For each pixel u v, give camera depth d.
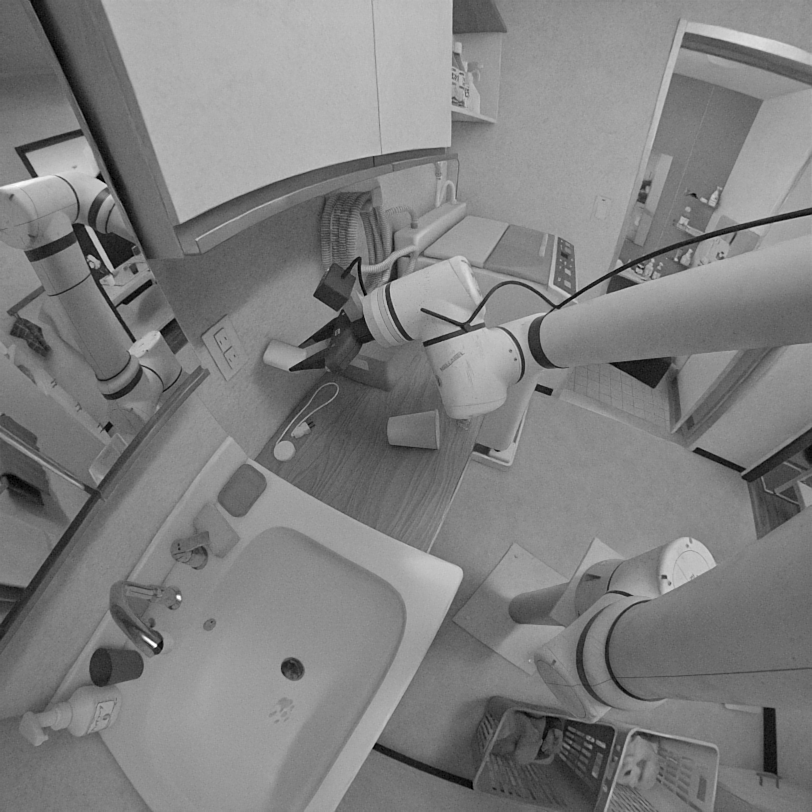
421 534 0.555
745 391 0.974
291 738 0.341
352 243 0.584
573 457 1.508
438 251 0.850
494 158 0.953
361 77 0.229
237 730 0.332
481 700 0.794
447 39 0.310
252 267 0.489
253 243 0.466
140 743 0.206
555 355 0.381
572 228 1.030
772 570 0.077
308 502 0.560
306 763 0.303
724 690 0.080
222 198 0.185
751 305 0.124
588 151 0.749
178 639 0.353
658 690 0.136
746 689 0.067
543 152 0.841
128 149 0.116
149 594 0.338
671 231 1.711
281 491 0.574
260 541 0.527
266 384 0.648
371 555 0.494
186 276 0.368
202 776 0.215
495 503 1.380
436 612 0.424
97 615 0.283
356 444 0.691
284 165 0.223
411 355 0.834
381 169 0.337
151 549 0.394
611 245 0.987
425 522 0.571
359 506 0.596
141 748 0.201
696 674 0.101
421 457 0.665
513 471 1.483
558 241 0.982
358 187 0.658
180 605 0.398
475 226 1.026
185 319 0.398
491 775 0.567
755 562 0.093
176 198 0.149
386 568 0.478
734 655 0.079
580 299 1.258
